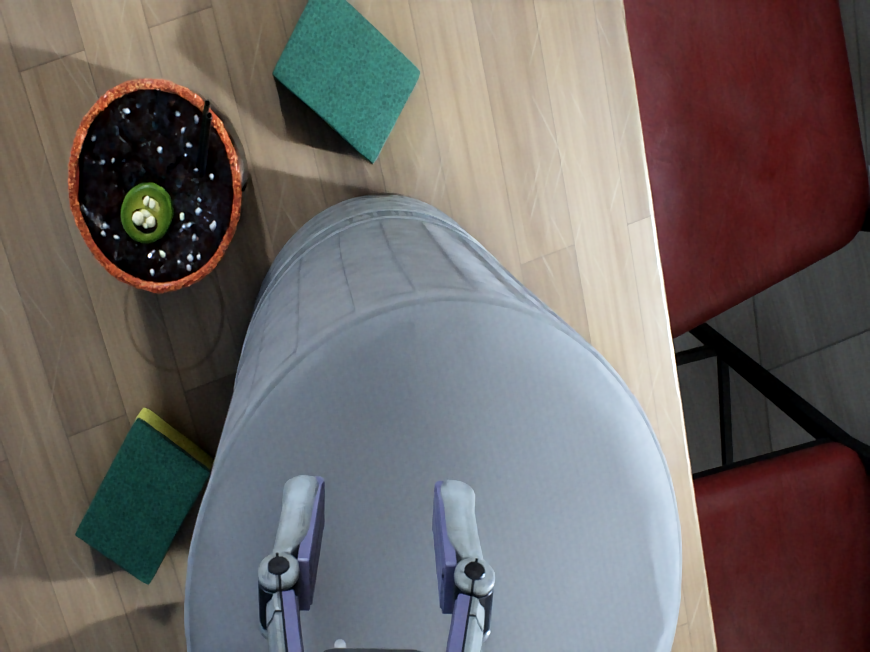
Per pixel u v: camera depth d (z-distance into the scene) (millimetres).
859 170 901
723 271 895
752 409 1799
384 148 527
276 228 526
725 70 844
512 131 538
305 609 227
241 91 506
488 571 221
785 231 896
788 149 872
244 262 527
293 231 528
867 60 1681
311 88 490
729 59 842
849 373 1819
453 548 229
